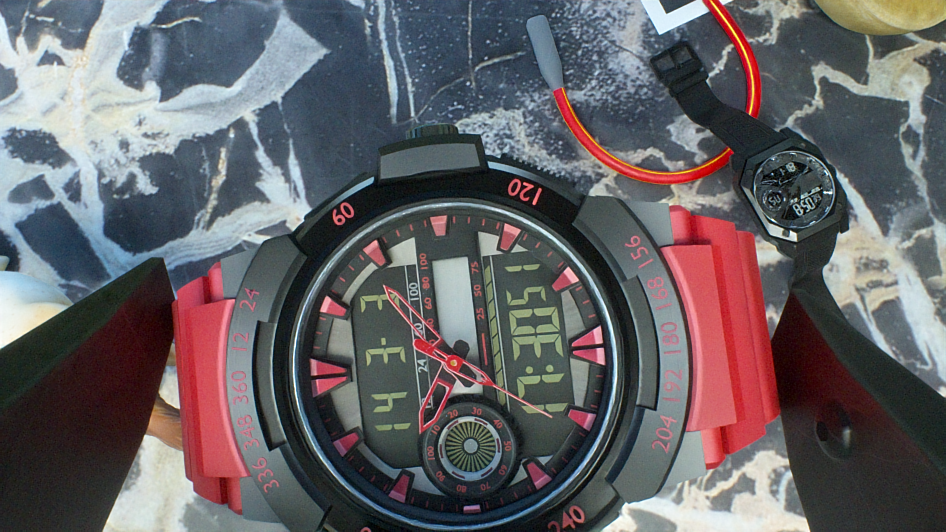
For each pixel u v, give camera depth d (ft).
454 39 1.491
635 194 1.432
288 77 1.494
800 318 0.296
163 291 0.317
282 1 1.517
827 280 1.394
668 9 1.480
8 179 1.488
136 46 1.517
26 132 1.500
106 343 0.273
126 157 1.484
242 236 1.452
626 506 1.352
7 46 1.528
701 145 1.440
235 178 1.469
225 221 1.458
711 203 1.423
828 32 1.461
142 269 0.306
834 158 1.426
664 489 1.353
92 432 0.272
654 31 1.476
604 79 1.466
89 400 0.268
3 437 0.229
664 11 1.480
